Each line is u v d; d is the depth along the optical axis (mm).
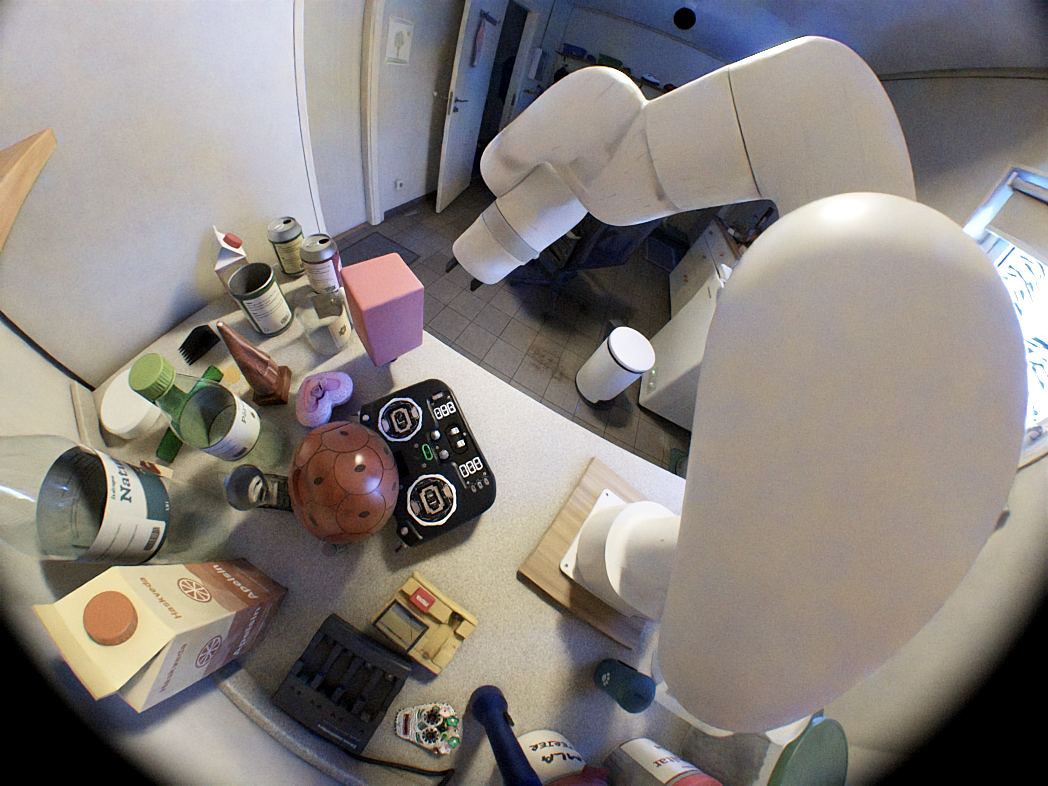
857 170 60
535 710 116
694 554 52
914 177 549
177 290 295
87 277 145
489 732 75
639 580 182
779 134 80
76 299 133
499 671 149
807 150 74
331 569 189
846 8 526
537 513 298
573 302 2005
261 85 286
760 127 85
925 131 466
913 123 532
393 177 1972
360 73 1292
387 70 1370
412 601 178
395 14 1151
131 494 74
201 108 224
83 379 146
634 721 100
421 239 2072
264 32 239
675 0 1567
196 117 224
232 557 150
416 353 426
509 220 253
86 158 106
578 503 308
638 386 1579
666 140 124
